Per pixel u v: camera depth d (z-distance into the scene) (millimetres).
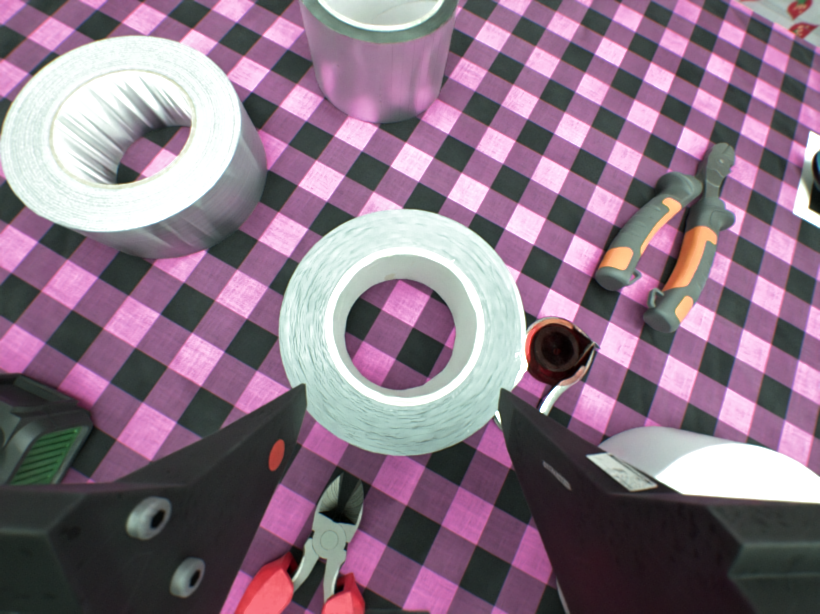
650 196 254
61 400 173
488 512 197
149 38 193
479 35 273
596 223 245
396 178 238
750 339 236
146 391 194
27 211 210
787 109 287
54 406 167
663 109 274
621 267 206
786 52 303
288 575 168
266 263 216
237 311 208
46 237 207
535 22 281
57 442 169
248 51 250
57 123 178
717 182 247
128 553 52
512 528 196
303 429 197
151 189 174
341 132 242
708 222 228
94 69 186
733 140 274
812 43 309
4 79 228
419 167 241
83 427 179
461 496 197
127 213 170
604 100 270
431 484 197
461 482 199
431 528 192
